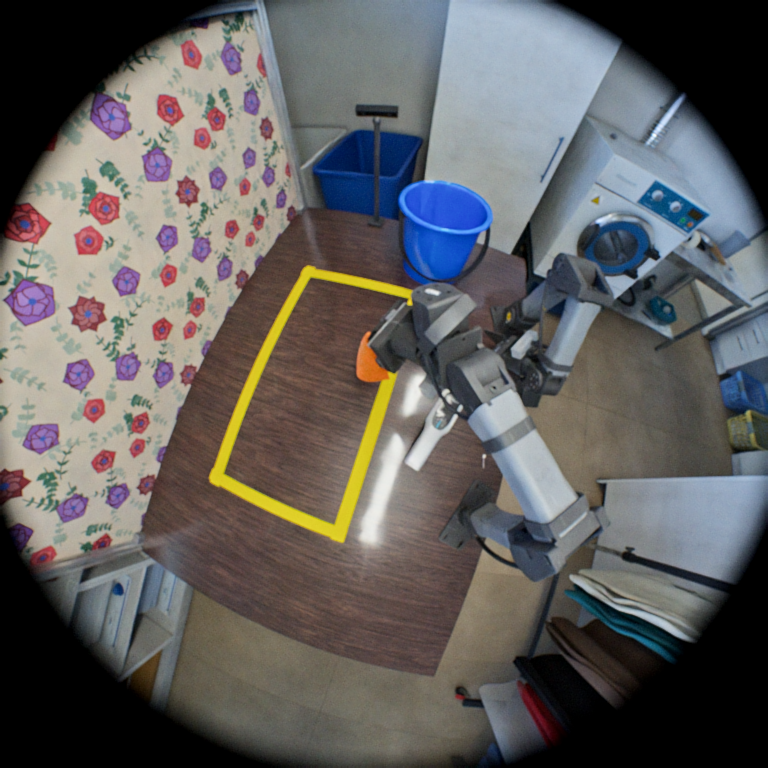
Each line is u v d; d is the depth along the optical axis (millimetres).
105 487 421
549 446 1423
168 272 503
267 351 752
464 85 663
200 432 660
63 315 282
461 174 1065
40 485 267
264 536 574
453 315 301
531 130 741
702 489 637
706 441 1412
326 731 773
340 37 873
